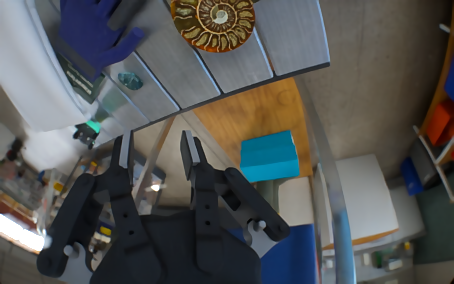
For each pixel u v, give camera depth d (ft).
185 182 7.022
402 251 4.010
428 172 2.785
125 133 0.362
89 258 0.169
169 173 6.571
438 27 1.239
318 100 3.207
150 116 0.835
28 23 0.254
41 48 0.350
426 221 3.190
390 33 1.810
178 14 0.422
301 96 1.311
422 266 2.636
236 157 3.794
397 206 4.470
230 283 0.186
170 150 5.256
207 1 0.389
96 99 0.787
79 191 0.213
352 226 3.234
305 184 4.039
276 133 3.042
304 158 3.552
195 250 0.199
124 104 0.788
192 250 0.215
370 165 4.032
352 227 3.218
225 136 3.294
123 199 0.225
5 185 13.313
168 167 6.177
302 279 1.127
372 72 2.460
